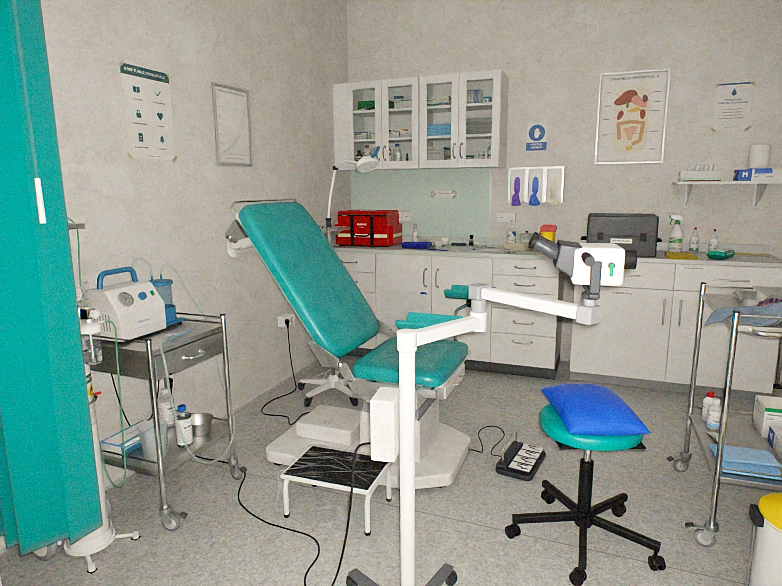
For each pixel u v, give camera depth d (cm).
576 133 394.4
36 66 146.9
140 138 257.0
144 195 261.5
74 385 162.7
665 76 366.9
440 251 393.1
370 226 423.6
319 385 380.4
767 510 169.0
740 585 187.8
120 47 243.8
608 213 385.9
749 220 364.7
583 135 392.9
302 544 211.6
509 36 399.2
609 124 384.8
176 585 190.4
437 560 201.8
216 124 303.5
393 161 417.9
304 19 383.5
